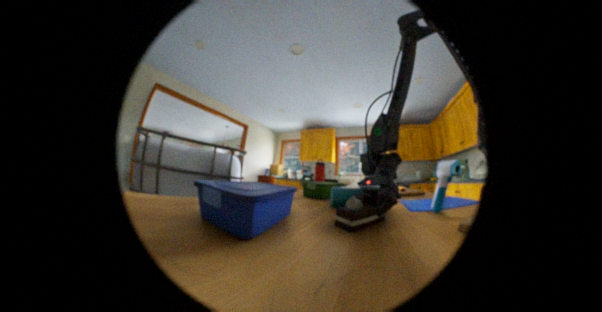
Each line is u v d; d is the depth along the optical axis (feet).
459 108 3.168
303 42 3.589
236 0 1.654
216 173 2.771
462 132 3.198
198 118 10.385
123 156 2.049
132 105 2.314
